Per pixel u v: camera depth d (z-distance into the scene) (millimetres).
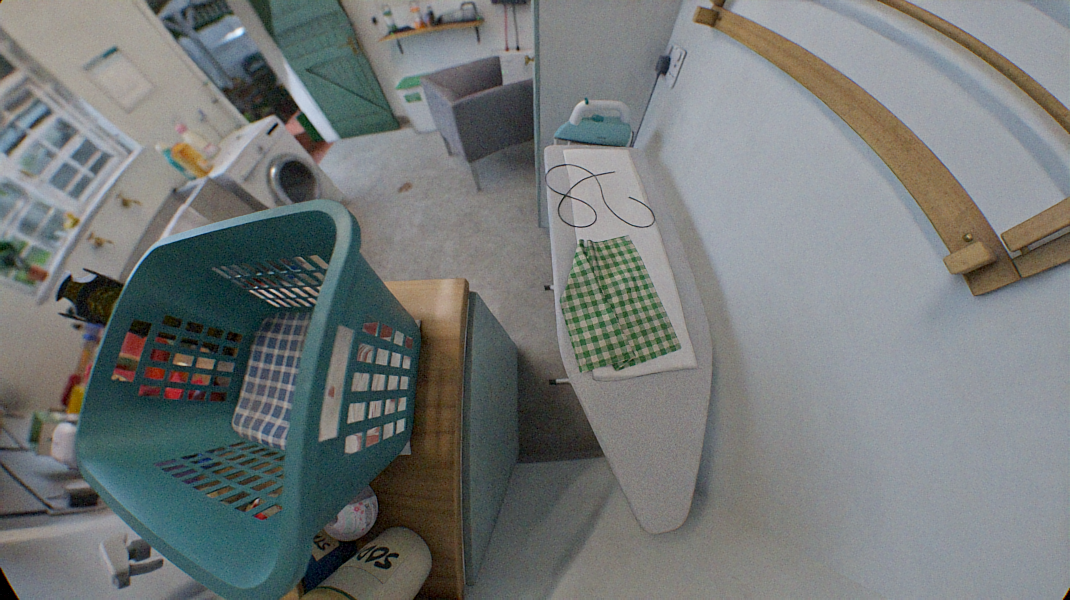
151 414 168
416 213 1694
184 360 354
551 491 677
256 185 996
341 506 161
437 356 403
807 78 226
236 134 976
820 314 282
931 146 111
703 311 468
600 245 529
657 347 431
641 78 686
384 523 280
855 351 223
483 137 1403
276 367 366
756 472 371
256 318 387
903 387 155
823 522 209
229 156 852
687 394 397
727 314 502
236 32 2548
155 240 653
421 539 271
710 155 511
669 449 357
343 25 1218
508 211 1700
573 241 537
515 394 1078
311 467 119
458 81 1418
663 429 372
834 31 169
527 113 1436
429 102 1425
